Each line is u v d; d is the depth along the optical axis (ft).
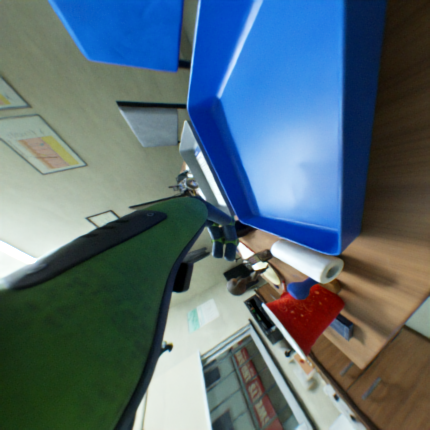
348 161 0.210
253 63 0.325
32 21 2.371
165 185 4.203
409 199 0.244
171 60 1.241
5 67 2.427
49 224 3.446
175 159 4.051
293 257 0.519
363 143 0.219
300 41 0.238
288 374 3.259
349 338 0.703
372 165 0.259
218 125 0.588
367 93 0.186
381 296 0.417
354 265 0.433
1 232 3.158
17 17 2.304
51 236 3.549
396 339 2.575
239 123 0.483
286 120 0.339
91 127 3.120
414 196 0.237
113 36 0.986
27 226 3.297
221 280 6.893
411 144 0.208
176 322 5.435
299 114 0.307
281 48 0.265
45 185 3.165
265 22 0.263
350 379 2.292
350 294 0.532
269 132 0.401
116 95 3.094
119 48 1.074
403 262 0.312
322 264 0.428
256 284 6.090
